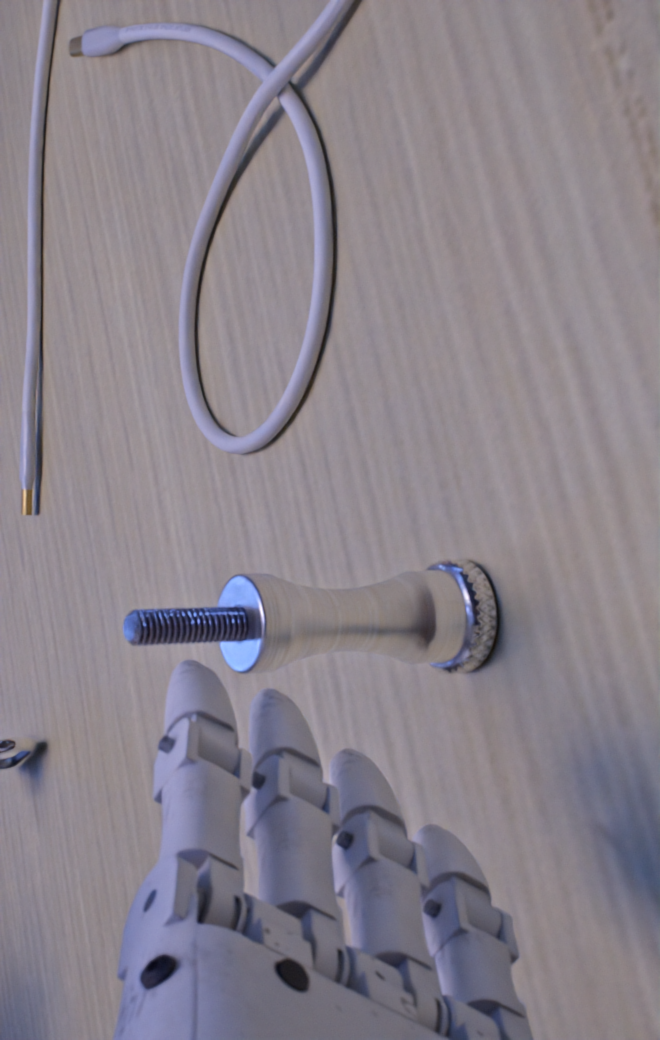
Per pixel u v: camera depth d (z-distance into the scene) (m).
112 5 0.548
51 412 0.595
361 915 0.279
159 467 0.517
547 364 0.351
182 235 0.503
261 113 0.446
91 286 0.564
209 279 0.487
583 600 0.341
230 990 0.222
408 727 0.397
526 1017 0.275
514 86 0.361
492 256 0.368
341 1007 0.235
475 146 0.373
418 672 0.394
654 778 0.323
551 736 0.351
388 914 0.276
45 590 0.601
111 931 0.551
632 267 0.328
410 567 0.397
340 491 0.424
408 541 0.397
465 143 0.377
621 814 0.332
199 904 0.245
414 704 0.395
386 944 0.268
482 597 0.364
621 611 0.331
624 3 0.330
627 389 0.330
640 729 0.327
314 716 0.436
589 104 0.339
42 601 0.604
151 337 0.522
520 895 0.360
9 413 0.633
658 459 0.322
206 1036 0.213
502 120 0.365
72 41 0.560
